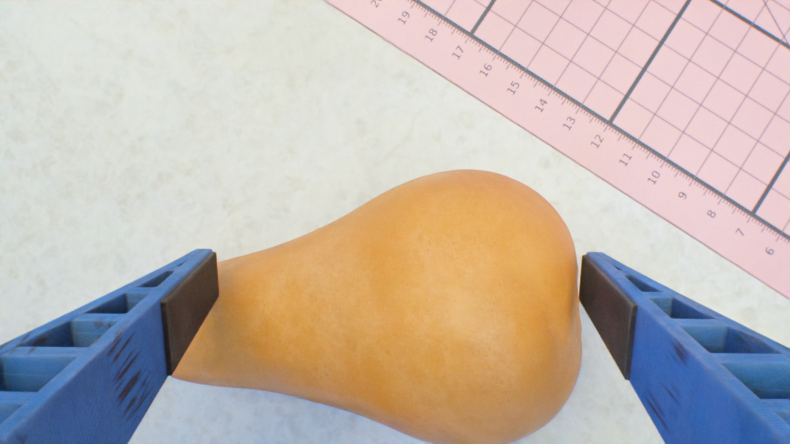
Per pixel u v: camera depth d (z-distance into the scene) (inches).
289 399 7.90
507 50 8.14
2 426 3.15
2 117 8.26
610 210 8.04
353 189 8.11
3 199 8.17
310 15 8.31
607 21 8.15
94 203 8.15
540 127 8.05
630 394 7.85
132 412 4.47
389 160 8.13
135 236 8.10
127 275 8.06
